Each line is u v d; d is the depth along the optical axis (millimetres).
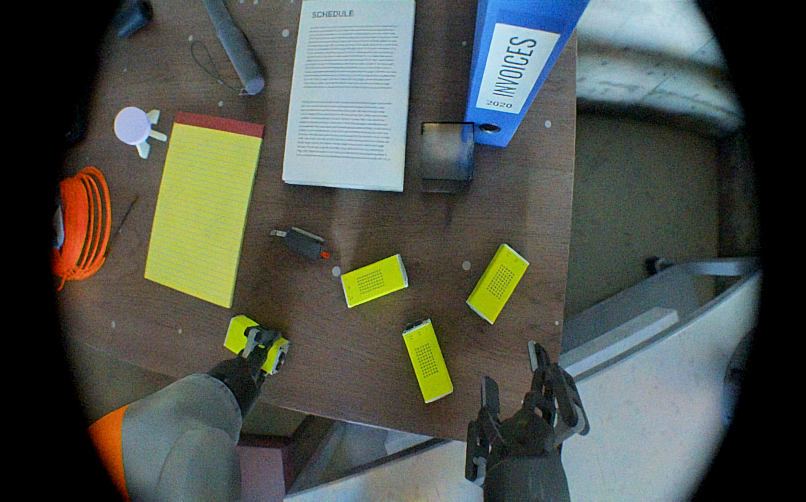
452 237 527
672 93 962
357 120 526
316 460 806
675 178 1174
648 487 588
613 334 935
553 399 300
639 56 838
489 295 481
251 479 804
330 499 653
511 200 520
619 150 1201
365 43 531
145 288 580
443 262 526
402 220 536
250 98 573
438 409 517
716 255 1142
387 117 521
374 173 519
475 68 337
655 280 977
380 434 1029
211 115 580
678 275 956
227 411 327
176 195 572
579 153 1217
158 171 588
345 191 548
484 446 343
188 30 597
